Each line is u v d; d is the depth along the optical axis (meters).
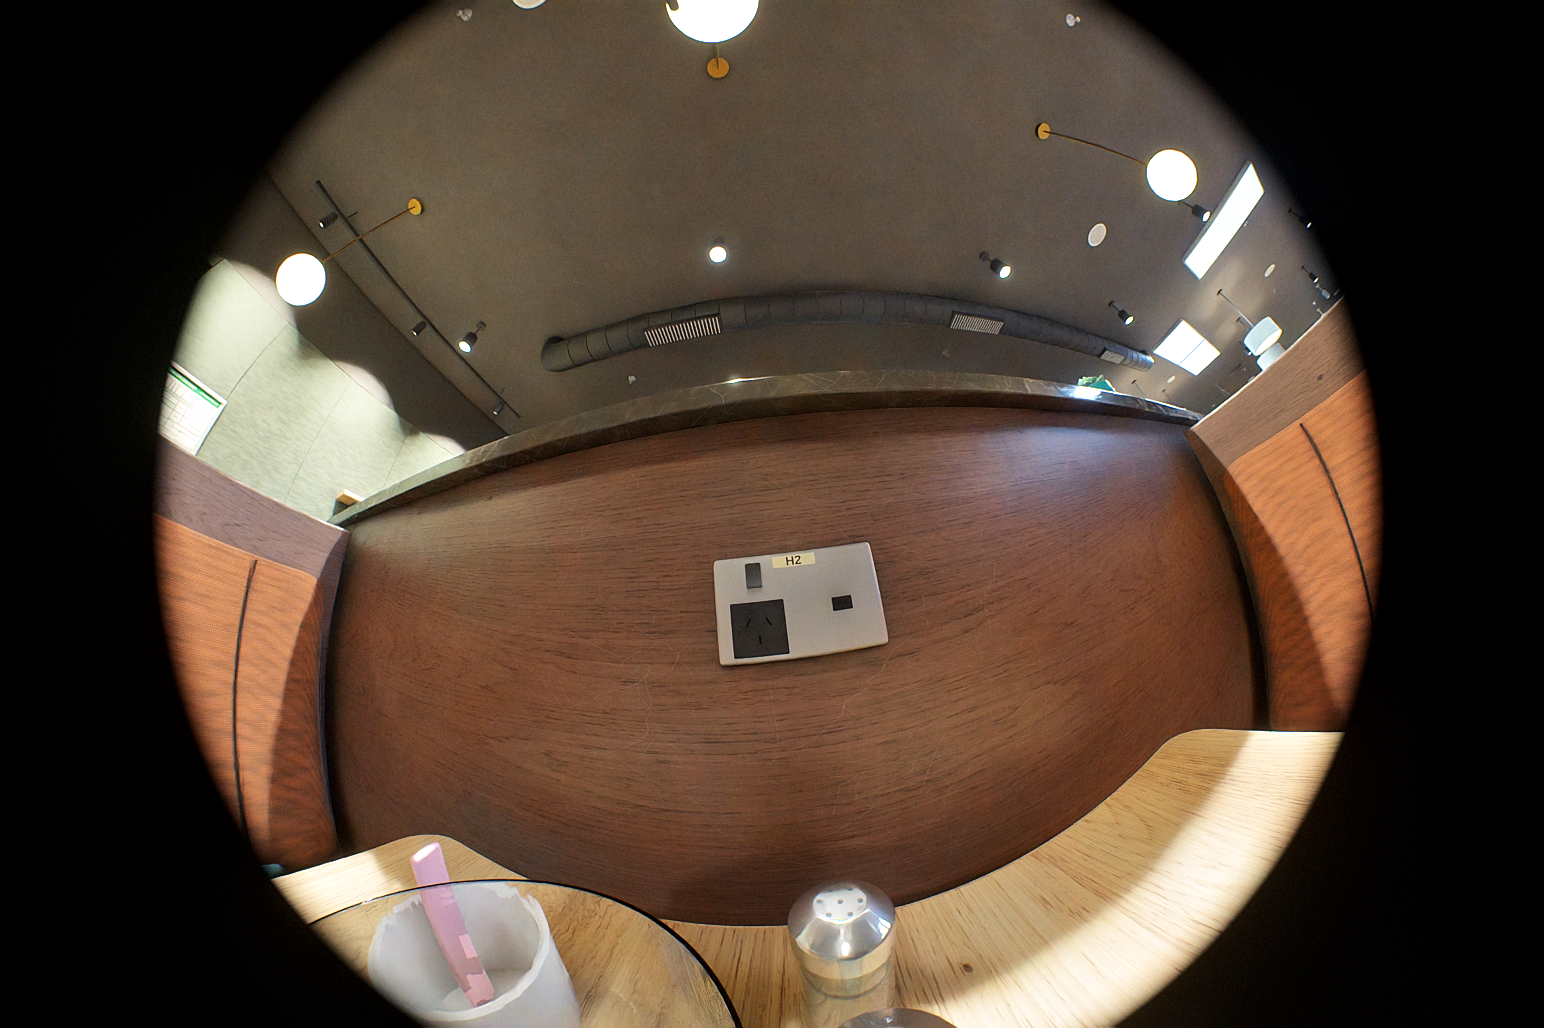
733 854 0.119
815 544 0.207
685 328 1.563
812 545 0.207
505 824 0.112
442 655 0.173
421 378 1.263
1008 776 0.123
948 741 0.143
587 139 0.583
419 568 0.213
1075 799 0.098
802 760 0.148
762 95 0.547
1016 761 0.127
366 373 0.778
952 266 1.399
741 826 0.129
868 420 0.250
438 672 0.166
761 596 0.186
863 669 0.170
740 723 0.160
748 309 1.537
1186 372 1.588
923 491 0.219
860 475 0.228
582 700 0.166
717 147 0.777
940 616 0.179
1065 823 0.091
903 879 0.100
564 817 0.124
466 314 1.162
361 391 0.769
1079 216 0.759
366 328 0.682
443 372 1.456
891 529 0.208
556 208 0.851
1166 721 0.096
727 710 0.164
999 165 0.690
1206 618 0.121
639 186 0.891
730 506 0.222
